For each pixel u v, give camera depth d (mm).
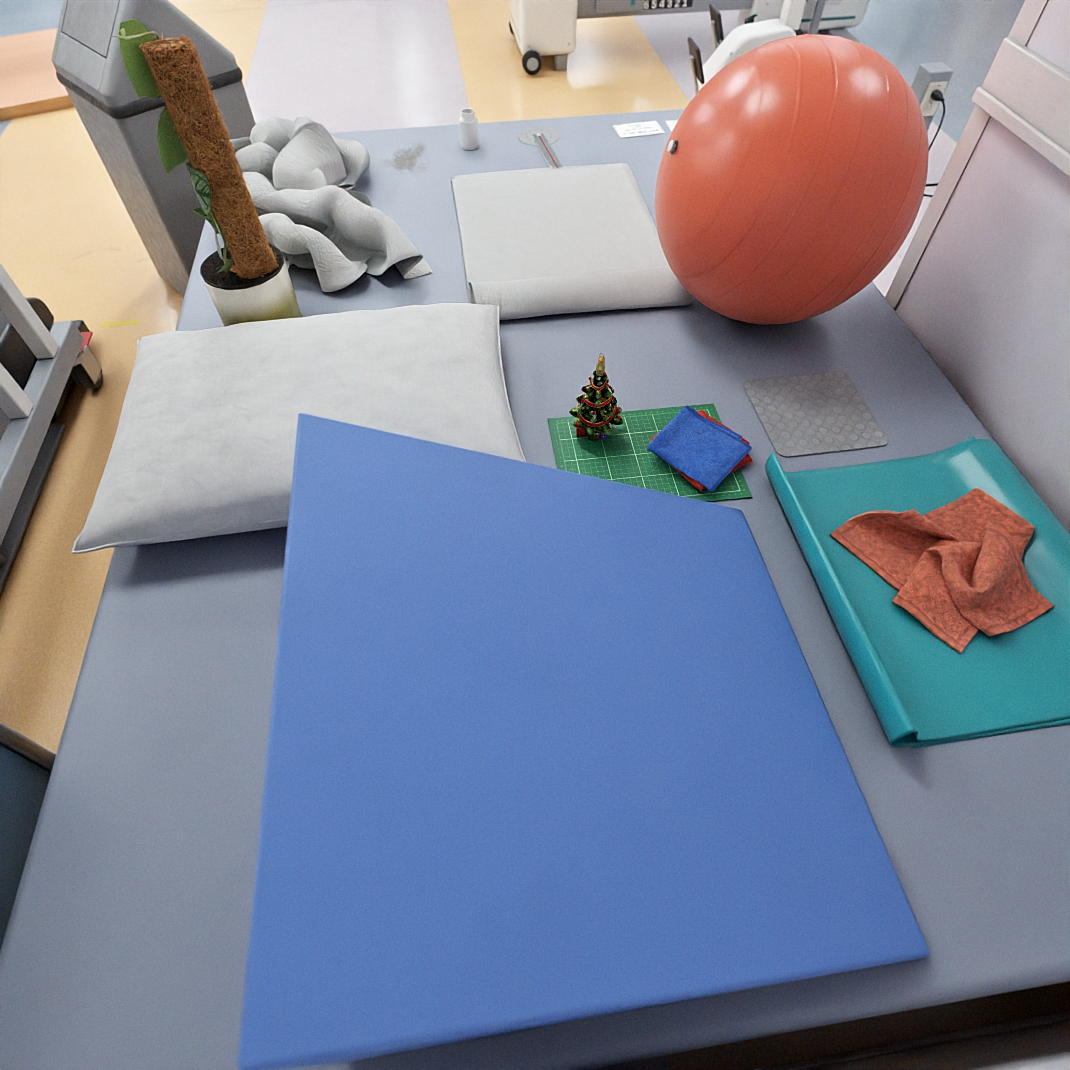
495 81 3367
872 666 845
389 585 677
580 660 726
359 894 501
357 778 551
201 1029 670
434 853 542
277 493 956
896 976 694
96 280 2350
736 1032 670
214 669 902
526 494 849
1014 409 1165
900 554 1000
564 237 1531
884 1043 1077
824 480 1091
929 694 872
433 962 496
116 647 922
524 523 816
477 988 498
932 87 2530
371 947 485
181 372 1064
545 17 3237
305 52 3605
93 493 1770
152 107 1765
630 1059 666
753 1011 677
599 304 1348
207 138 1035
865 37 3692
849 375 1250
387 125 3075
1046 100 1022
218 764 826
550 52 3357
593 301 1345
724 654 830
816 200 1011
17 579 1611
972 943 711
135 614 953
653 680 754
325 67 3482
